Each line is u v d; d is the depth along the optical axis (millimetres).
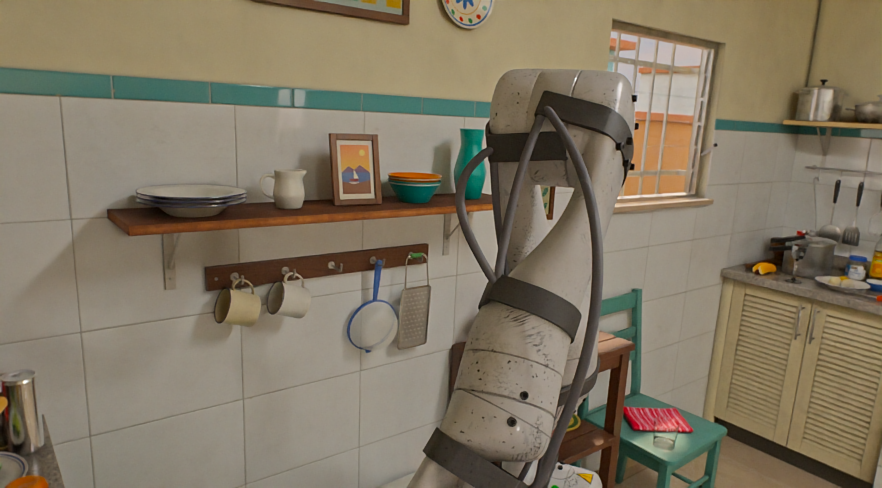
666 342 2921
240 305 1477
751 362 3064
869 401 2671
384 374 1914
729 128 2878
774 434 3007
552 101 443
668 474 2176
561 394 547
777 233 3419
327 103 1613
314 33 1560
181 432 1553
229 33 1435
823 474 2909
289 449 1758
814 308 2765
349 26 1614
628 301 2574
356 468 1922
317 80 1590
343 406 1843
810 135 3281
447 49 1819
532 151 435
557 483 652
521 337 397
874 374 2643
